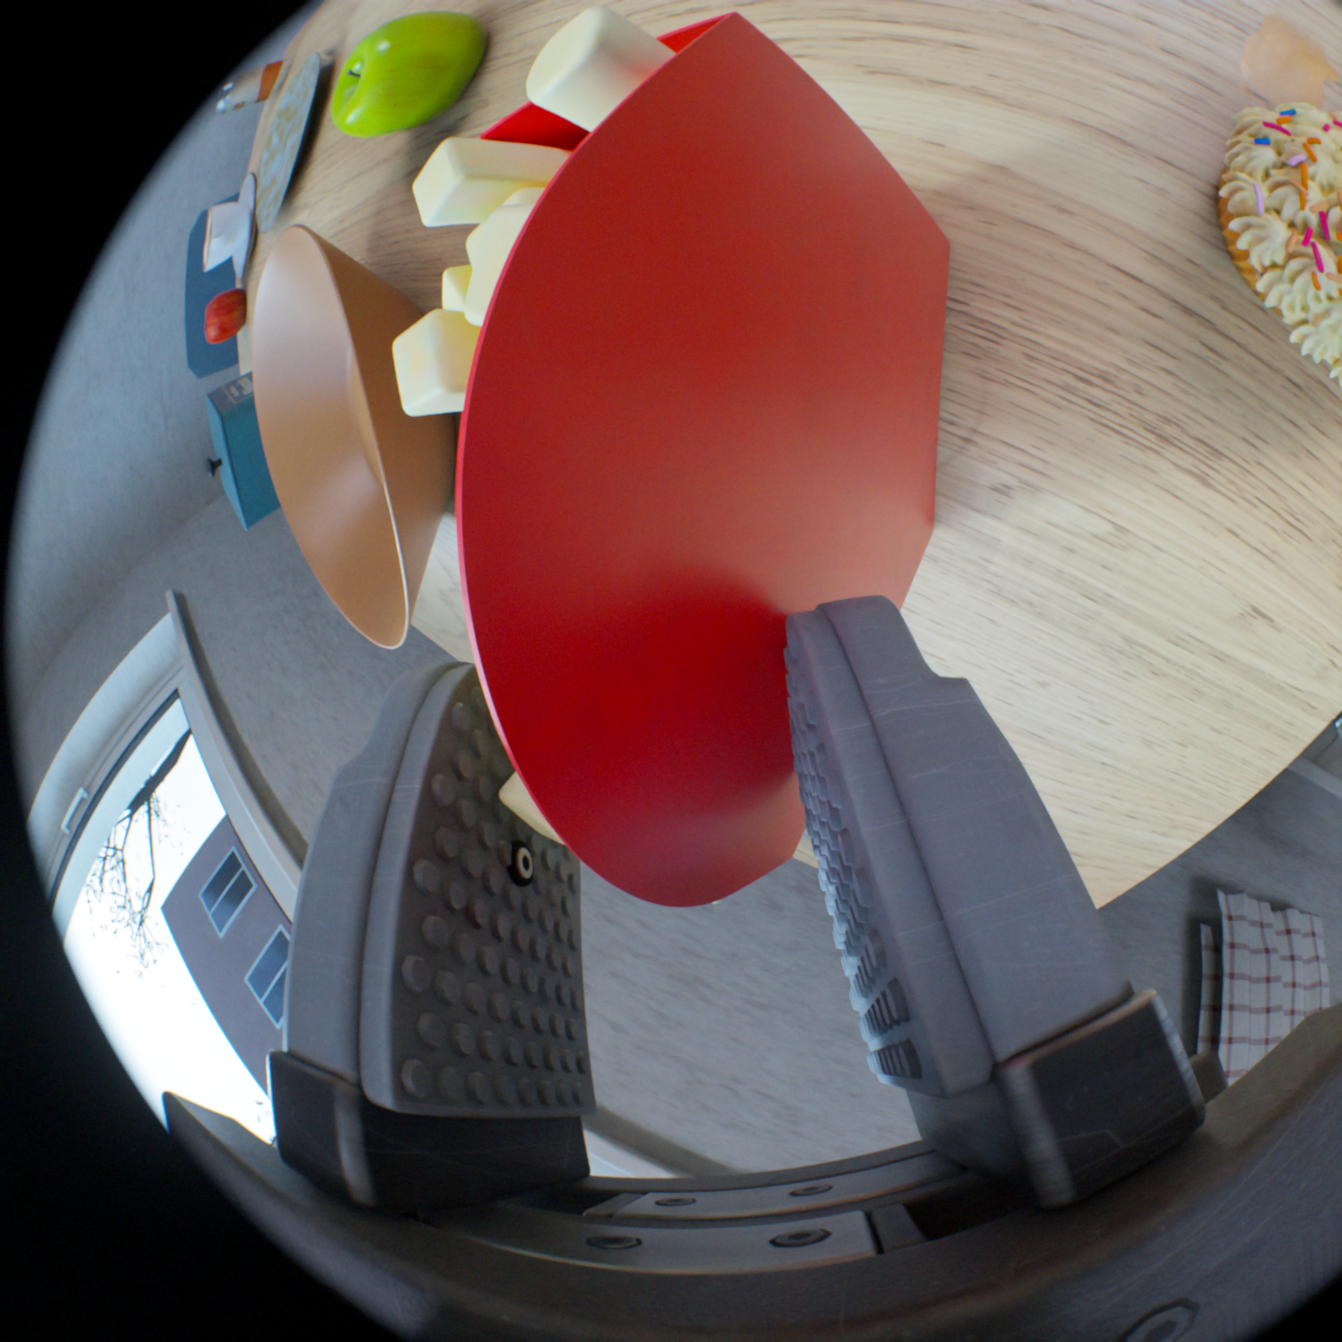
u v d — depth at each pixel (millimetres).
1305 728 148
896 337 78
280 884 336
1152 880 577
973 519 160
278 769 363
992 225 105
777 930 453
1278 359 92
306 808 354
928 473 135
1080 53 59
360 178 127
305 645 495
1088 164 84
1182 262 90
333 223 151
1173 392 113
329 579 256
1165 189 79
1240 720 160
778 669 59
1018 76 72
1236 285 87
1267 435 106
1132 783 197
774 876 496
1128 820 210
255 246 176
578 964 53
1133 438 126
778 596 55
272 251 93
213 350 338
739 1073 337
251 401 242
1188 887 575
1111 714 182
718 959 416
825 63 83
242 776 307
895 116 92
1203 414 113
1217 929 477
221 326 208
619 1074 307
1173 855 213
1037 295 113
